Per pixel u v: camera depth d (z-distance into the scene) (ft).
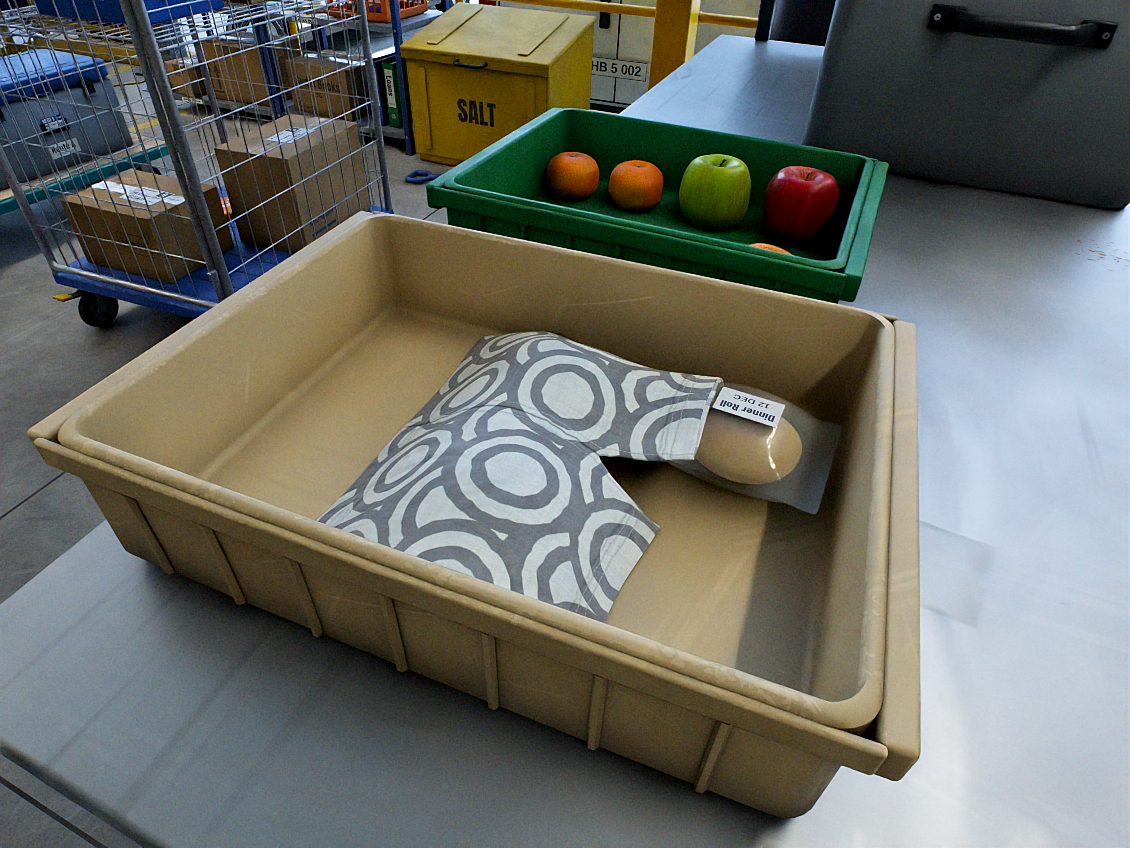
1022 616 1.264
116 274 6.559
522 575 1.112
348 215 7.398
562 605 1.125
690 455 1.328
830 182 2.217
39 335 6.859
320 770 1.026
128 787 0.998
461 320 1.889
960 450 1.617
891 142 2.938
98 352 6.655
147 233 6.121
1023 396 1.787
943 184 2.943
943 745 1.076
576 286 1.683
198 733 1.063
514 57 9.211
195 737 1.058
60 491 5.234
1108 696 1.143
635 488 1.438
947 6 2.571
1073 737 1.088
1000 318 2.090
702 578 1.264
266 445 1.512
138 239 6.220
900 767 0.771
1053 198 2.827
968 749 1.071
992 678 1.166
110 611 1.227
